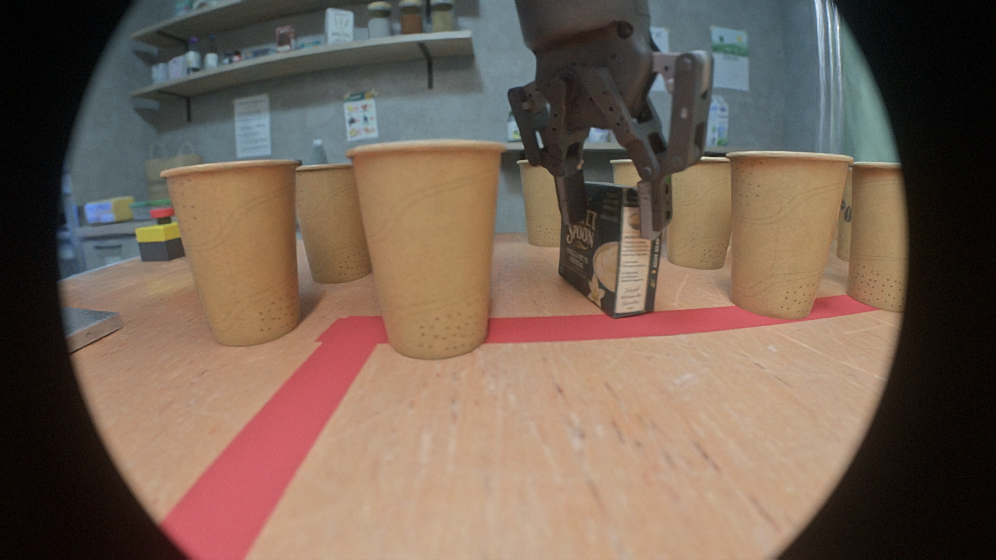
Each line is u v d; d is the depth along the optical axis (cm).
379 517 8.9
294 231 21.7
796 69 128.5
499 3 136.7
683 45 137.4
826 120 48.1
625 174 42.4
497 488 10.0
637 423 12.5
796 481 8.3
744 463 9.6
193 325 22.0
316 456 11.2
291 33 127.4
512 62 142.4
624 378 15.7
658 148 18.6
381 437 12.4
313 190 29.1
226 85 141.9
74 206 104.9
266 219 18.7
